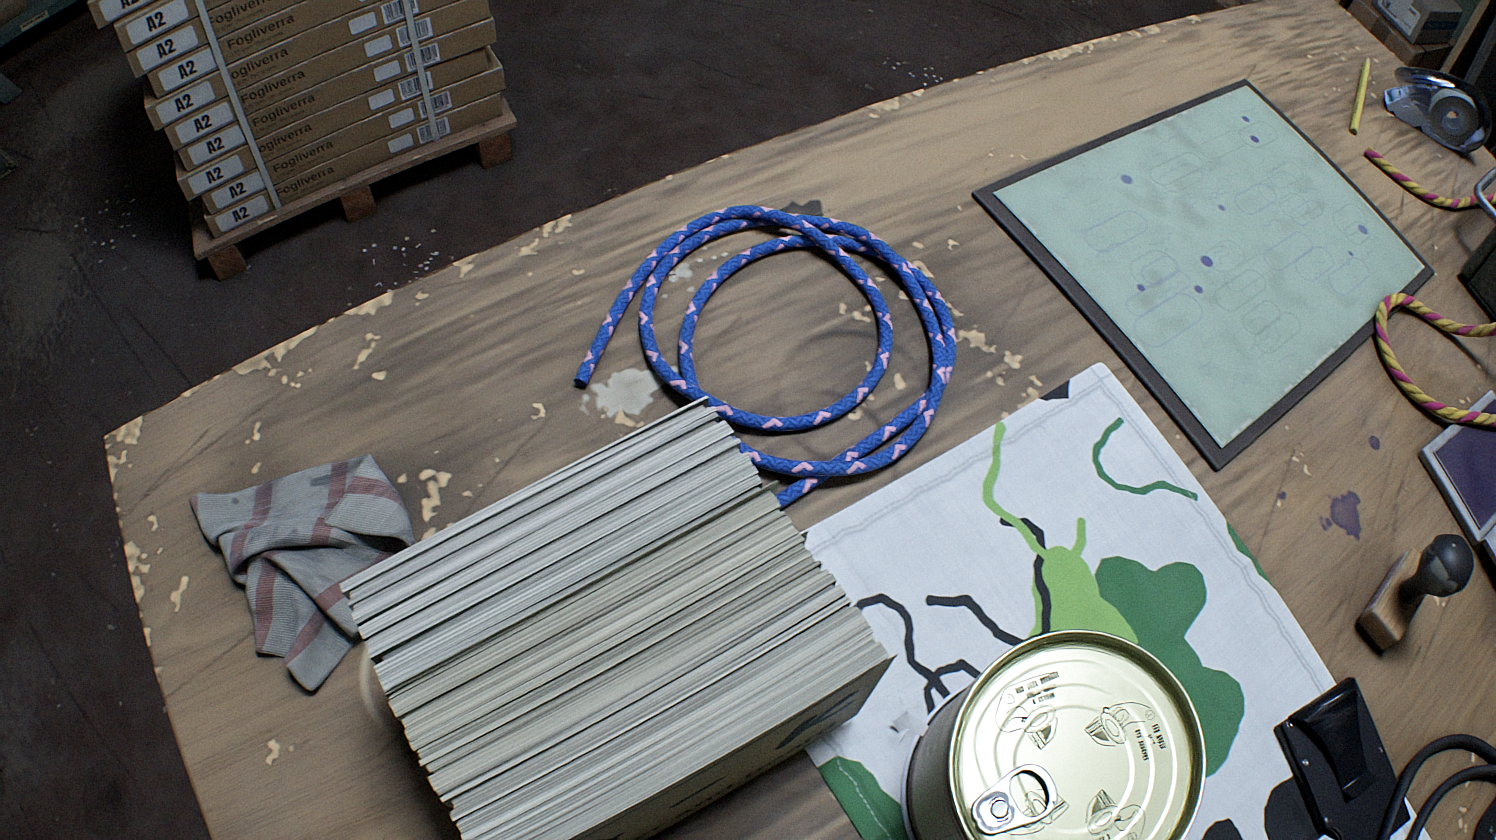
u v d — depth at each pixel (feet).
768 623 0.967
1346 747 1.191
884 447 1.459
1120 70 2.012
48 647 3.877
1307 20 2.297
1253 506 1.449
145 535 1.285
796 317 1.573
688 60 6.311
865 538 1.377
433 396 1.453
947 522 1.398
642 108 6.026
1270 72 2.106
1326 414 1.558
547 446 1.423
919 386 1.521
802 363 1.528
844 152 1.779
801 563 1.003
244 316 5.019
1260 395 1.544
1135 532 1.408
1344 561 1.404
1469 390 1.627
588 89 6.102
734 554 1.000
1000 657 1.071
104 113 5.940
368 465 1.345
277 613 1.233
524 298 1.558
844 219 1.691
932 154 1.795
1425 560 1.213
